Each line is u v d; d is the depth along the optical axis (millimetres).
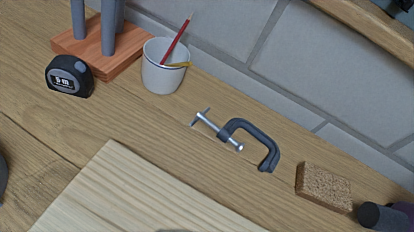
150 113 410
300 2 361
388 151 475
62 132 336
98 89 404
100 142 347
